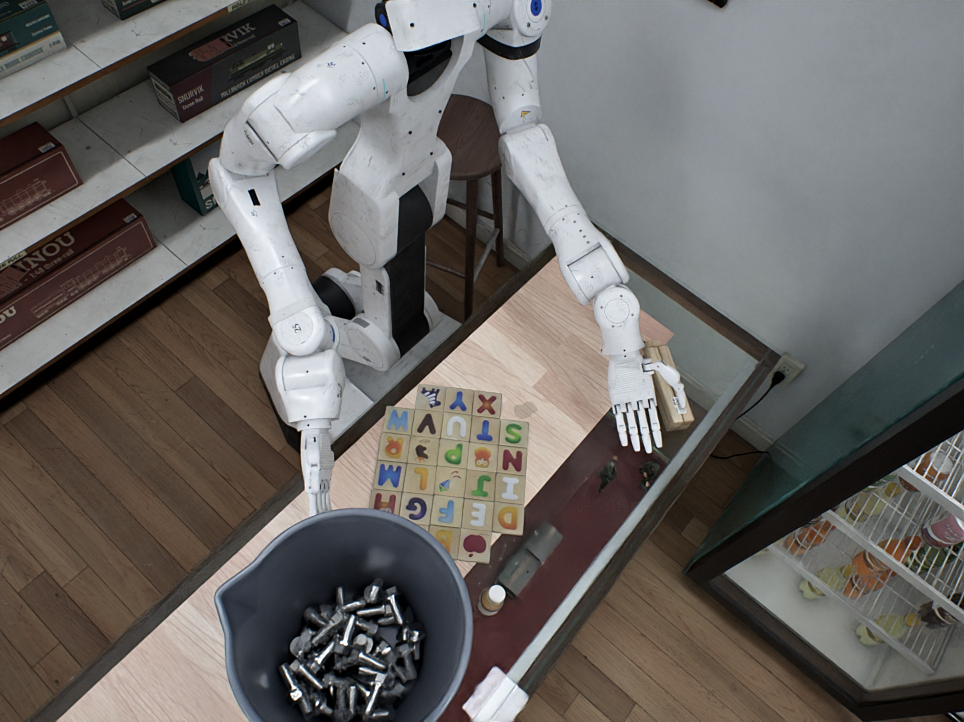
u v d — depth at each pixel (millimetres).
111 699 1081
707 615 2201
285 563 1006
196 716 1083
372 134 1255
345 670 1108
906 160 1551
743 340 1574
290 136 999
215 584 1179
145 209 2550
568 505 2006
